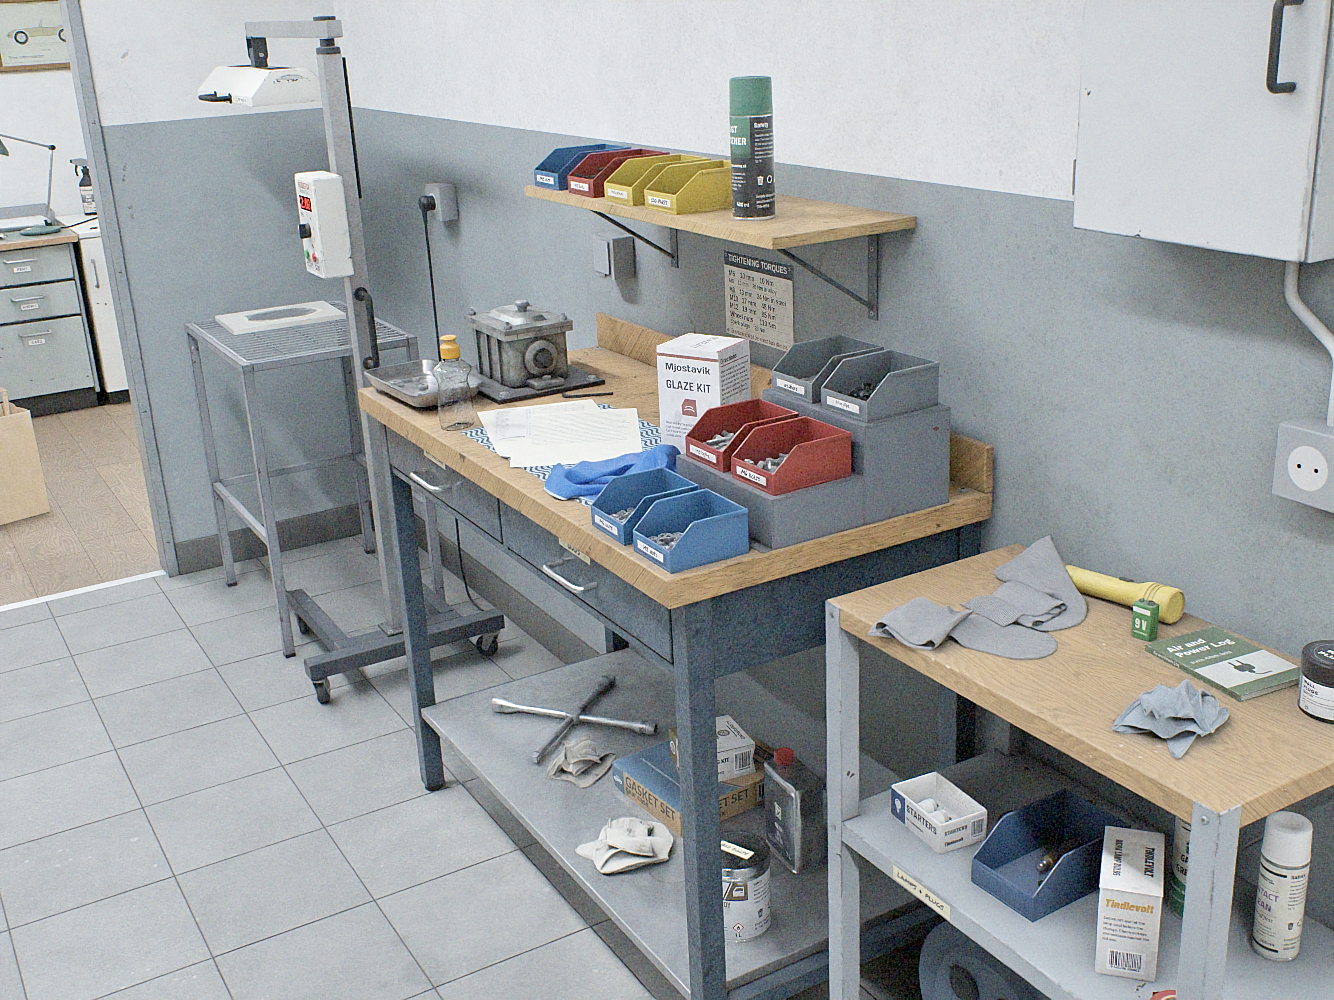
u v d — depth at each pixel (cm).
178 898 271.6
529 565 227.8
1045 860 181.4
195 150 397.6
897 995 236.2
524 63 308.7
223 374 418.3
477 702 298.0
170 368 410.1
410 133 375.4
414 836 287.9
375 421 334.0
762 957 215.7
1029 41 182.5
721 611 187.2
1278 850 159.5
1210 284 166.2
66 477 523.2
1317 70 136.2
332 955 253.2
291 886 273.5
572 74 290.8
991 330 199.8
